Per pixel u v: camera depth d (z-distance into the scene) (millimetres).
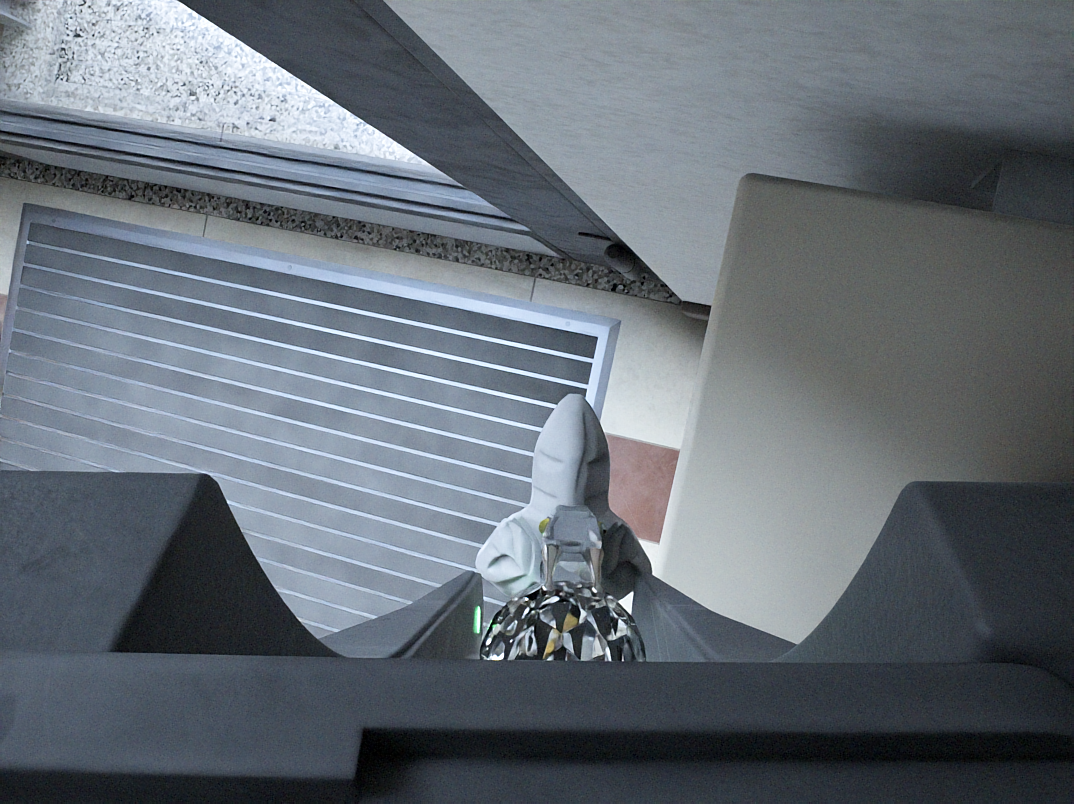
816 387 202
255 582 51
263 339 1120
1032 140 203
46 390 1195
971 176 243
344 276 1090
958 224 195
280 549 1119
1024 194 212
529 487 1043
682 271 649
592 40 200
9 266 1210
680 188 347
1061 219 210
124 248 1162
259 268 1117
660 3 171
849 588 53
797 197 202
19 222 1205
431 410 1069
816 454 203
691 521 210
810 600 204
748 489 206
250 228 1123
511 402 1046
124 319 1164
